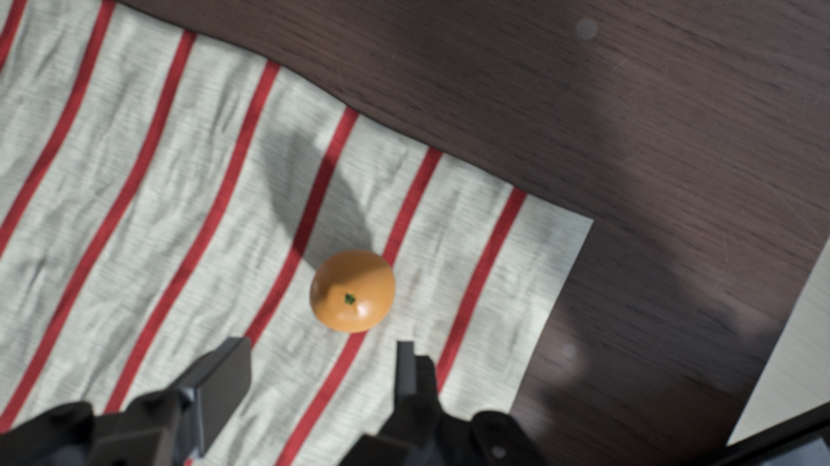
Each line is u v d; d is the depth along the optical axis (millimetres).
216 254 271
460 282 266
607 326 264
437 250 266
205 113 272
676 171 264
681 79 264
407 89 270
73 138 275
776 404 996
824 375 994
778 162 262
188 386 114
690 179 263
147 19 274
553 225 264
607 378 263
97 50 275
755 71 263
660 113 265
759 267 261
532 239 264
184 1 275
